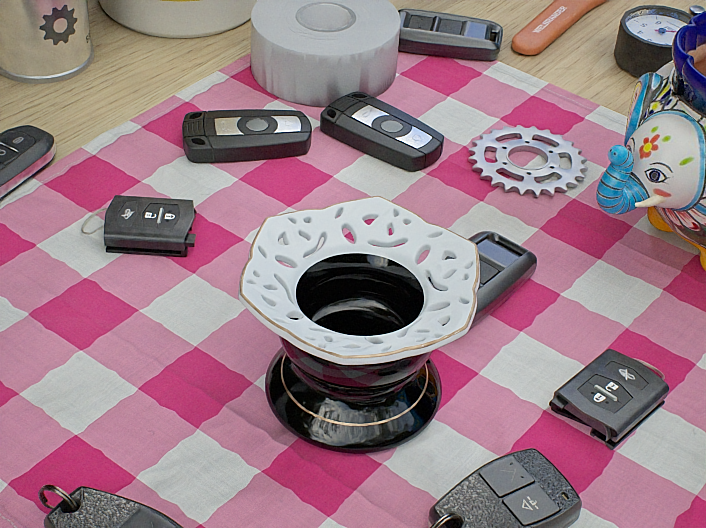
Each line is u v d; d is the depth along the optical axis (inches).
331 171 30.14
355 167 30.31
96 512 21.56
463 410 24.44
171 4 33.71
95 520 21.42
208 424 23.84
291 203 29.12
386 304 24.61
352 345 21.66
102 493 21.87
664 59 33.47
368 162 30.49
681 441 24.06
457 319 22.00
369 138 30.42
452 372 25.21
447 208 29.26
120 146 30.40
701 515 22.67
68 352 25.11
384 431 23.36
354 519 22.31
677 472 23.48
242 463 23.16
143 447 23.34
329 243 23.87
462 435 23.95
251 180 29.71
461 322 21.87
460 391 24.82
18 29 31.53
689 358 25.85
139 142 30.58
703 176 25.47
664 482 23.30
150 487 22.64
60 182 29.30
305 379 23.64
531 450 23.10
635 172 25.90
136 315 26.02
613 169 25.42
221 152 29.93
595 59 34.72
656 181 25.61
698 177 25.48
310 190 29.53
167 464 23.06
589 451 23.80
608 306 26.94
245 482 22.83
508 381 25.09
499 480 22.48
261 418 24.03
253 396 24.45
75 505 21.61
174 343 25.45
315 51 31.34
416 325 22.18
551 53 34.85
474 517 21.86
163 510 22.26
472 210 29.25
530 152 31.14
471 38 34.03
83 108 31.71
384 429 23.37
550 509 22.04
